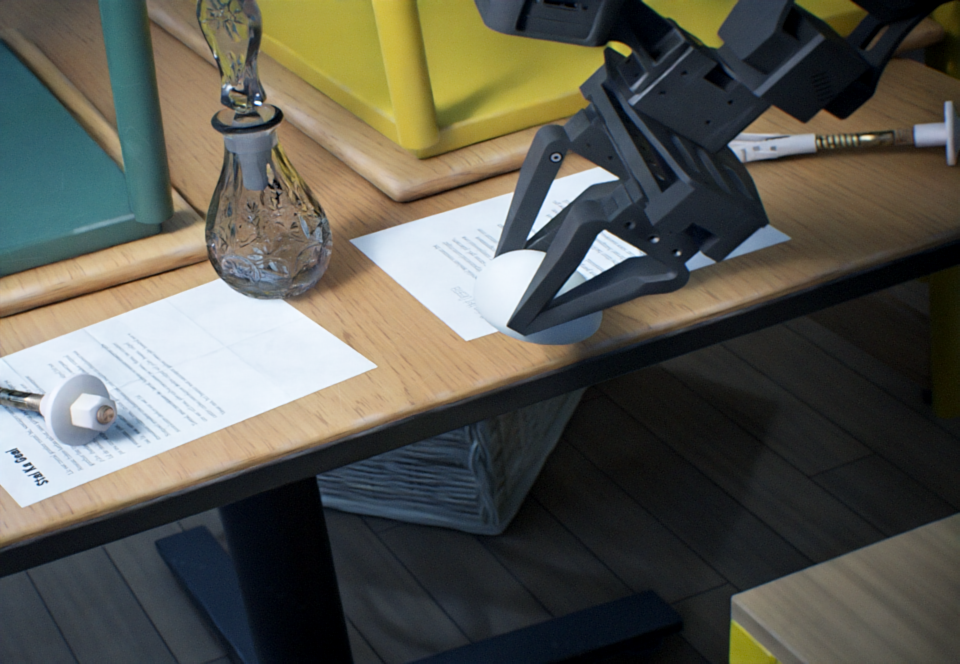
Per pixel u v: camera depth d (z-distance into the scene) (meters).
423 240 0.897
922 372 1.275
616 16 0.637
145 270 0.891
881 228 0.854
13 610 1.742
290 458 0.760
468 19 1.061
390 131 0.962
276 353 0.821
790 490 1.761
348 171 0.975
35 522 0.731
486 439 1.661
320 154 0.998
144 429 0.779
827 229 0.860
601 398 1.937
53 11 1.248
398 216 0.923
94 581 1.766
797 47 0.634
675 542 1.713
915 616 0.694
